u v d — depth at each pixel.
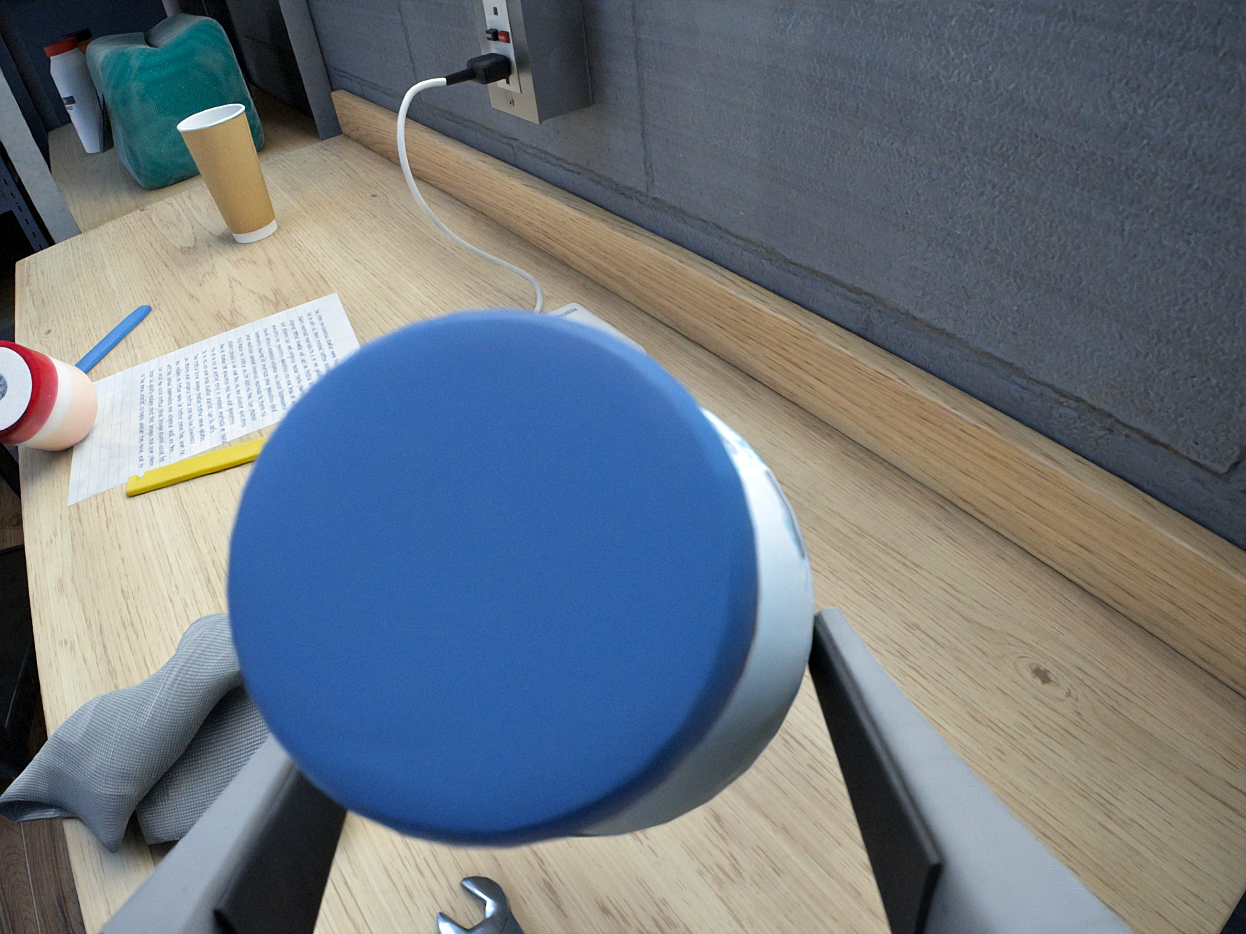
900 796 0.066
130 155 0.955
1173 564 0.306
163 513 0.459
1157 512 0.312
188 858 0.063
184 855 0.064
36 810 0.306
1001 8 0.274
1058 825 0.274
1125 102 0.254
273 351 0.591
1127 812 0.273
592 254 0.603
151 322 0.655
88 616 0.398
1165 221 0.263
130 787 0.282
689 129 0.466
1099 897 0.251
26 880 1.102
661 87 0.467
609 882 0.279
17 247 2.004
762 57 0.389
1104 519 0.327
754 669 0.074
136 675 0.366
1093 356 0.317
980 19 0.284
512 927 0.264
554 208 0.617
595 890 0.277
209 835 0.066
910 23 0.310
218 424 0.524
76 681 0.365
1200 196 0.248
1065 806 0.280
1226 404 0.275
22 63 1.352
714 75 0.424
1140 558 0.319
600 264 0.600
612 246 0.572
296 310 0.638
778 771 0.306
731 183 0.460
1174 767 0.284
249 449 0.490
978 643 0.341
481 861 0.288
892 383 0.402
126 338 0.639
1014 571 0.369
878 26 0.324
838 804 0.293
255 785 0.074
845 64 0.349
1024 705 0.315
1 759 1.068
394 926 0.270
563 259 0.649
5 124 0.785
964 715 0.315
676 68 0.447
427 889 0.281
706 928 0.263
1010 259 0.329
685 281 0.516
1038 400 0.353
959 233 0.345
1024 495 0.361
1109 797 0.279
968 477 0.388
